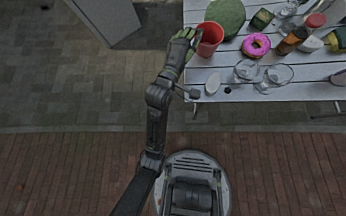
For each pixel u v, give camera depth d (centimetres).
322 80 50.1
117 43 147.6
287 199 102.2
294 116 116.2
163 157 50.2
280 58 53.2
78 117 129.0
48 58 147.9
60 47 150.9
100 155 119.1
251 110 120.0
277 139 112.5
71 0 98.0
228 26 53.5
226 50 55.9
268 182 105.3
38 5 167.1
